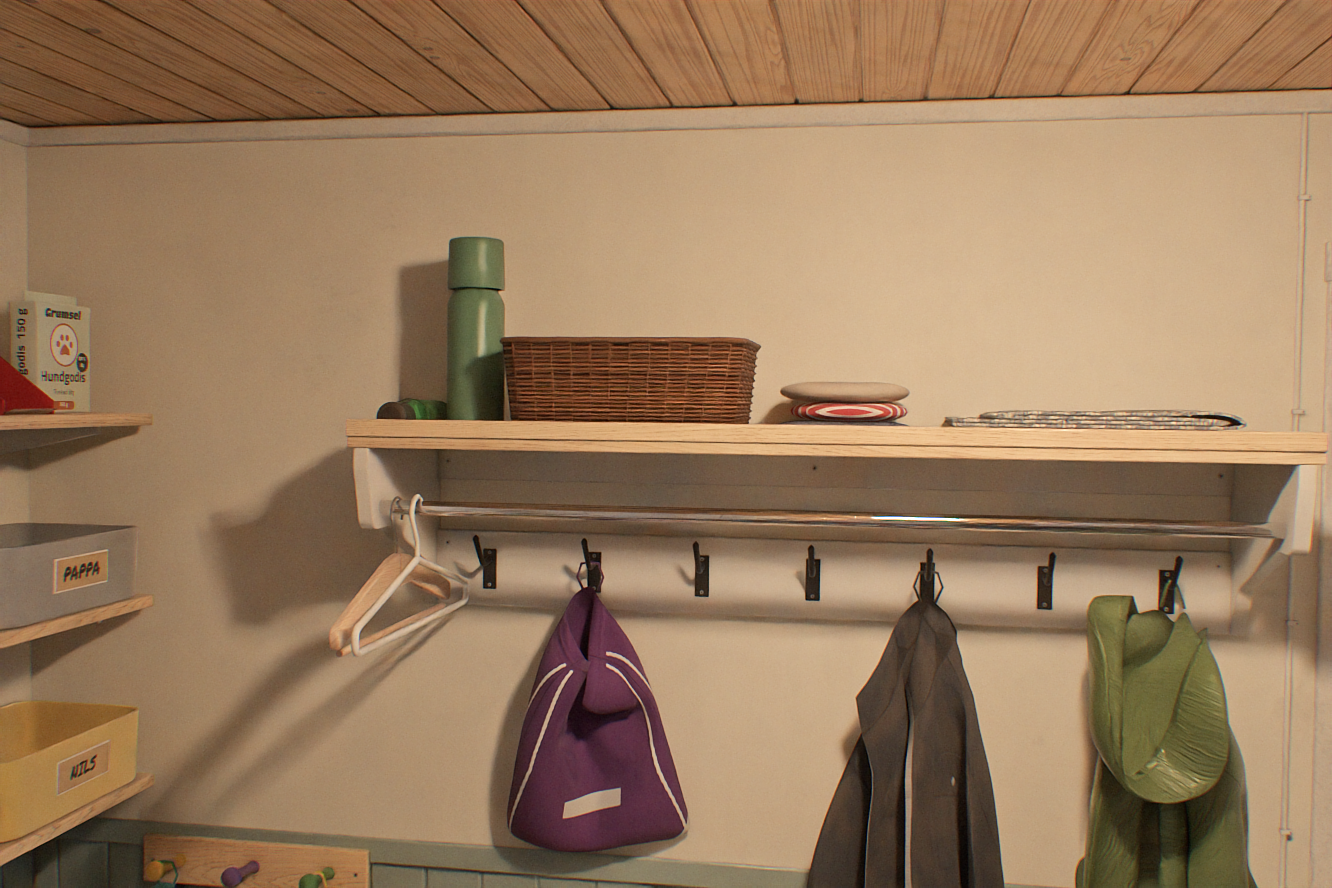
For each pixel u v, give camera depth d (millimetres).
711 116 1868
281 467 2018
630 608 1910
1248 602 1737
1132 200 1784
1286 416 1760
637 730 1881
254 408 2022
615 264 1914
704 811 1921
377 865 2014
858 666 1873
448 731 1986
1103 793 1679
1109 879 1709
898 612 1842
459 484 1969
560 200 1925
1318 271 1746
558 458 1920
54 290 2075
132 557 1977
